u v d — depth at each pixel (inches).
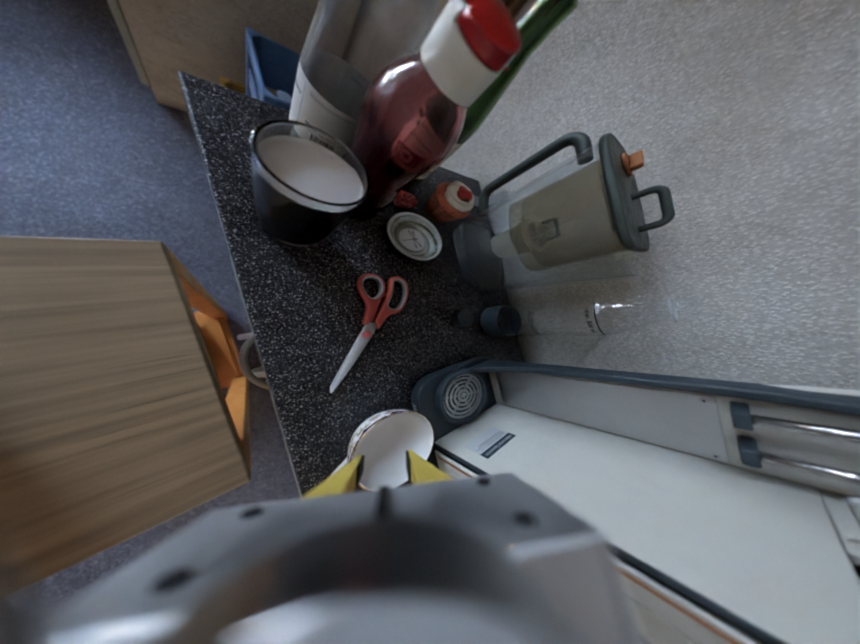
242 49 28.72
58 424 7.21
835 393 6.49
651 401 9.51
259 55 22.04
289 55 22.39
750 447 7.29
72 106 28.84
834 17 8.44
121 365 8.10
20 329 7.03
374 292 12.61
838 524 6.05
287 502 3.52
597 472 8.88
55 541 6.93
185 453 8.74
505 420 13.70
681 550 5.98
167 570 2.21
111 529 7.54
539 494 3.33
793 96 9.32
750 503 6.90
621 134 13.26
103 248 8.19
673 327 13.43
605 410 10.88
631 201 10.46
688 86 11.17
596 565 2.25
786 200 9.93
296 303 10.24
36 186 26.53
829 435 6.14
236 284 36.36
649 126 12.39
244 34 27.33
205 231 34.94
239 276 9.17
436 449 12.41
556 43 14.53
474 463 10.39
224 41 27.70
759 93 9.85
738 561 5.59
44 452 7.01
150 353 8.53
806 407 6.57
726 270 11.54
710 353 12.57
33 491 6.82
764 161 10.11
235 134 9.67
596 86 13.60
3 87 26.06
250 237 9.53
